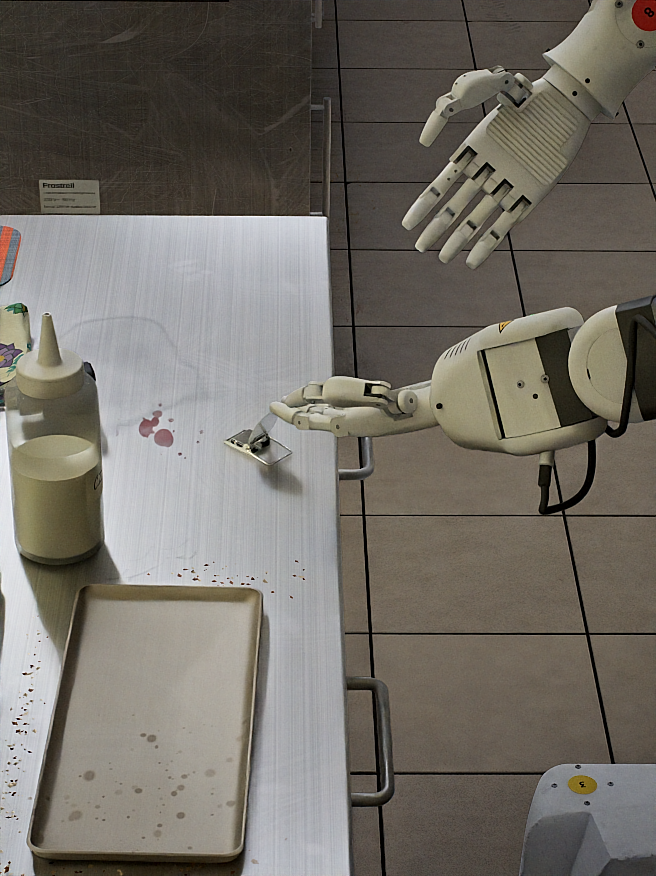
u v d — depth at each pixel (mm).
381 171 4496
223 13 3230
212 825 1448
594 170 4514
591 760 2899
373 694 3015
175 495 1797
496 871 2713
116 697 1563
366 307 3985
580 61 1774
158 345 2014
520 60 5032
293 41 3254
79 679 1580
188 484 1811
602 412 1565
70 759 1504
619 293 4046
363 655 3088
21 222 2231
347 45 5098
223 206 3389
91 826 1446
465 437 1648
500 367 1601
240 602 1663
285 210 3394
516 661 3082
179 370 1974
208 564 1712
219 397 1934
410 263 4140
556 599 3211
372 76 4937
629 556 3309
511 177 1814
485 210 1817
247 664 1597
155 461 1841
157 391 1942
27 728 1537
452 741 2928
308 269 2150
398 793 2837
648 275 4110
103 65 3268
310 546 1736
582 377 1564
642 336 1543
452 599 3208
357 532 3355
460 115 4752
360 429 1711
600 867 2181
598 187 4444
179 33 3245
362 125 4698
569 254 4182
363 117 4736
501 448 1628
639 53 1765
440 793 2838
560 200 4389
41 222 2232
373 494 3448
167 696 1565
